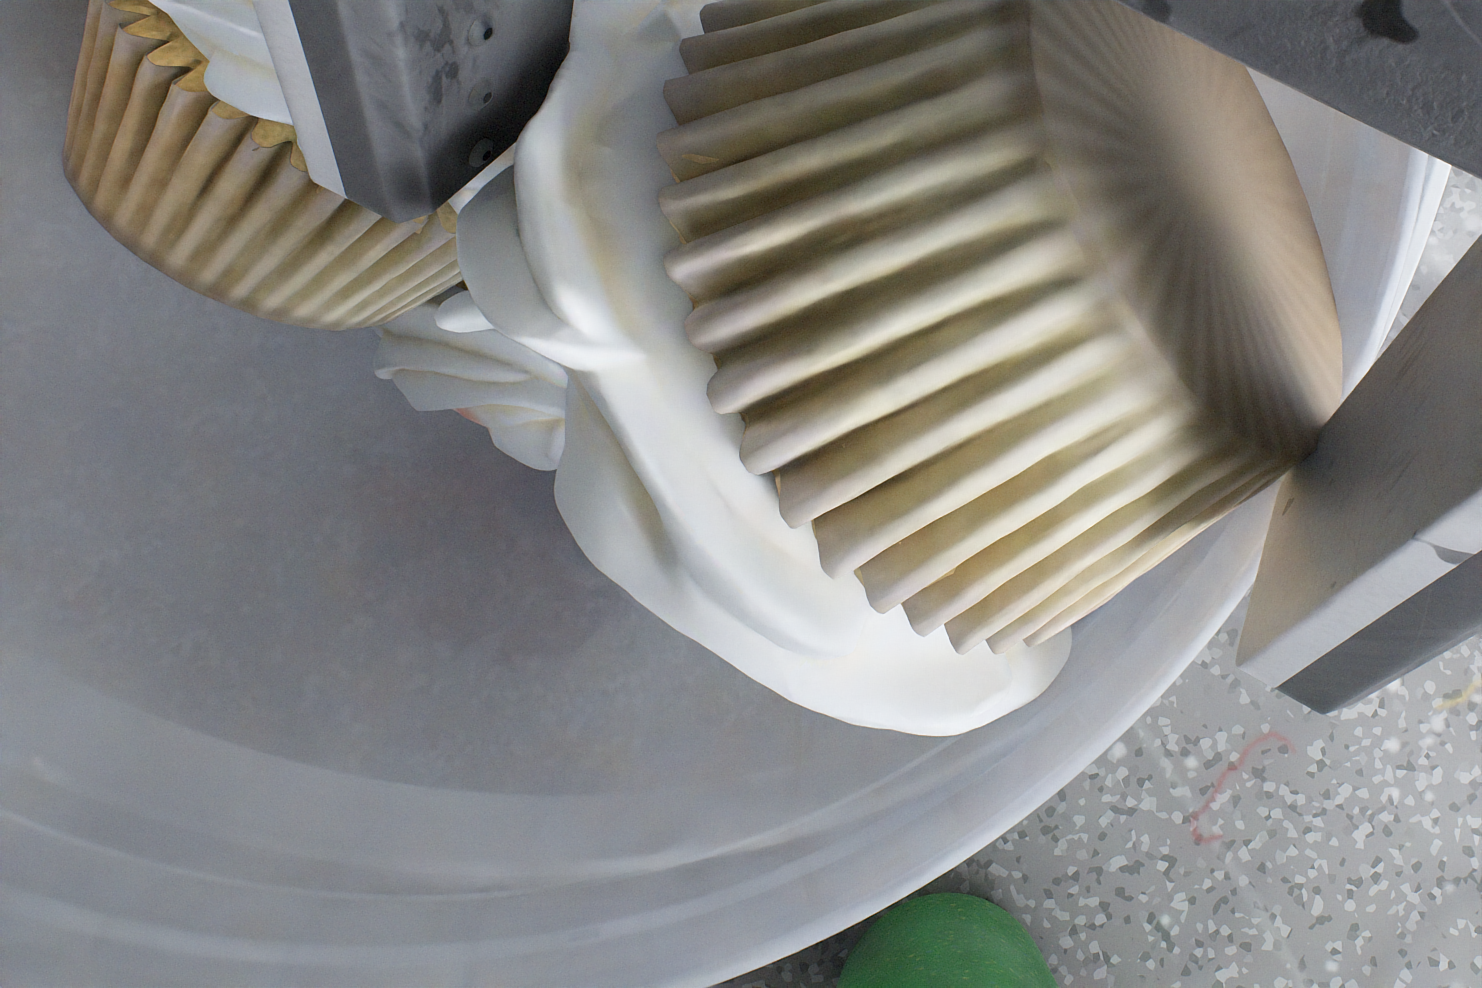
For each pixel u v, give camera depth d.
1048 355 0.090
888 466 0.093
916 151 0.092
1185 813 0.308
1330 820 0.311
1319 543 0.093
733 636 0.103
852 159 0.093
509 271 0.096
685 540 0.096
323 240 0.185
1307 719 0.311
